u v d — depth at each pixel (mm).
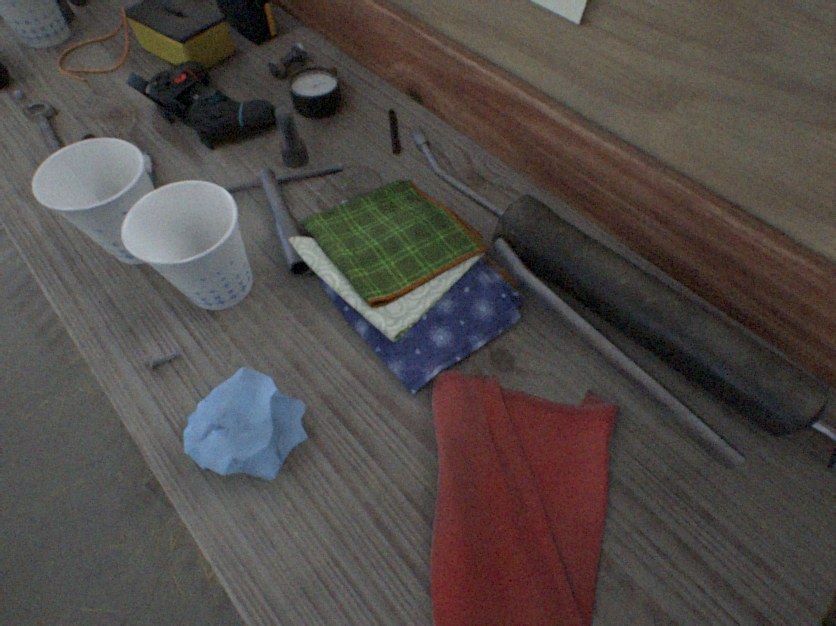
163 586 1064
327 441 357
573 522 327
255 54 632
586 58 402
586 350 404
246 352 395
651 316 369
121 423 1260
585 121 430
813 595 311
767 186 354
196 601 1050
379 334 389
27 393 1298
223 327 408
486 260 450
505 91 465
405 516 330
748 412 352
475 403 365
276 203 459
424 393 380
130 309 415
